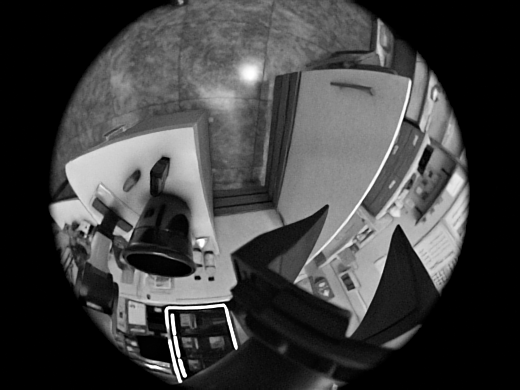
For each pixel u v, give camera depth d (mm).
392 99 158
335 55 650
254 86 784
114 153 198
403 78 100
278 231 72
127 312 276
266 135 1087
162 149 255
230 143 1045
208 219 460
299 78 471
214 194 1091
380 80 163
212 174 1187
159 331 431
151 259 278
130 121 610
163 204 288
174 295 426
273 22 430
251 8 319
